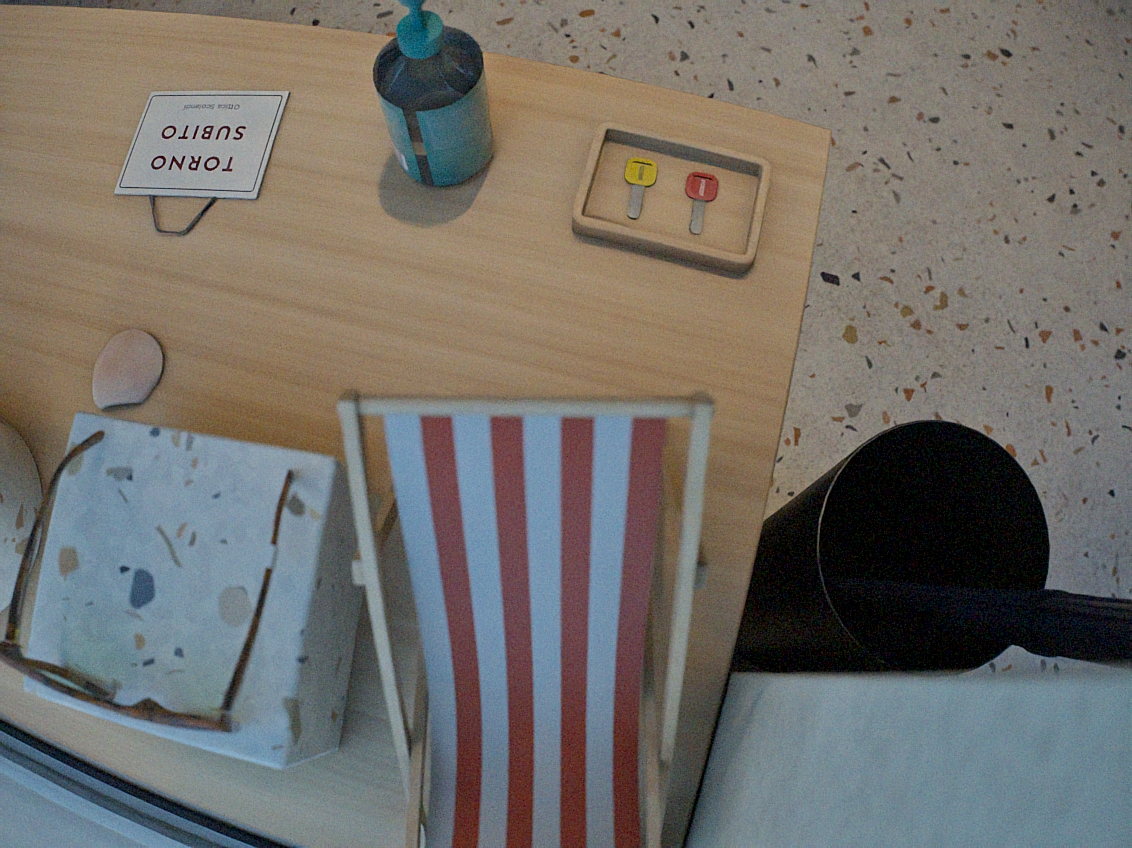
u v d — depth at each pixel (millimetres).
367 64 680
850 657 678
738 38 1348
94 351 610
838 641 666
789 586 735
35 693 428
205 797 525
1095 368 1205
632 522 399
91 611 442
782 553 761
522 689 467
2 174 654
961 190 1281
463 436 368
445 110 550
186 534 456
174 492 462
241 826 566
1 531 516
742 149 662
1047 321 1224
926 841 203
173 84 677
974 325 1219
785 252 638
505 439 369
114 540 454
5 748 567
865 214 1264
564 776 463
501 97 671
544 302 624
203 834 562
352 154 656
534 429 367
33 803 604
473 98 559
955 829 190
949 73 1345
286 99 668
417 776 450
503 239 637
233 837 558
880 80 1334
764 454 597
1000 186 1286
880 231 1256
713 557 578
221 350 611
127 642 438
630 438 369
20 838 594
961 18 1382
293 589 450
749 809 401
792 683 398
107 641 438
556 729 471
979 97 1334
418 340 615
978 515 771
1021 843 157
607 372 611
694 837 510
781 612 782
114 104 672
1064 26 1393
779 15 1365
